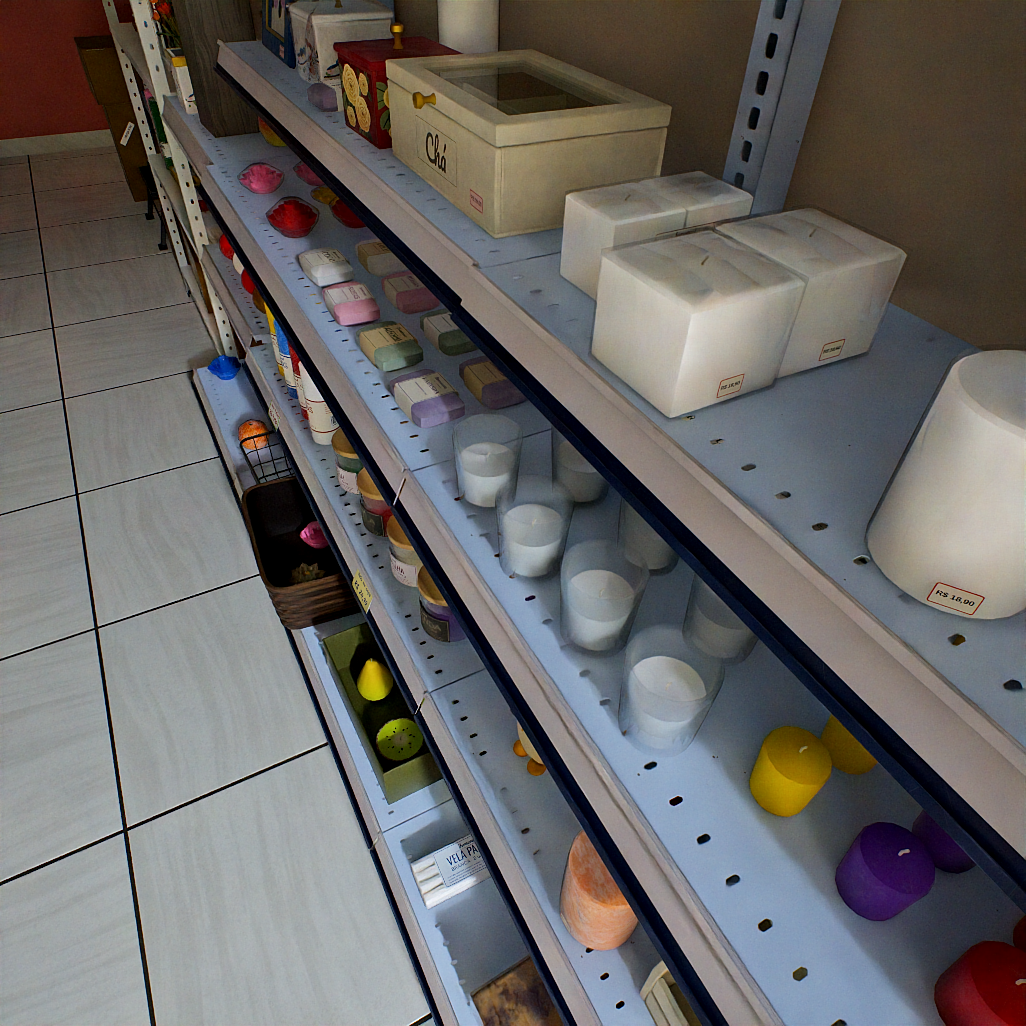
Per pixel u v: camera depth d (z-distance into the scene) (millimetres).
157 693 1464
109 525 1818
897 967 361
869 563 326
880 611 305
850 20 539
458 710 860
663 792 426
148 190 3216
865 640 301
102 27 3739
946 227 522
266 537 1464
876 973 359
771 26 541
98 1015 1061
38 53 3683
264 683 1488
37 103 3802
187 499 1898
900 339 480
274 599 1234
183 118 1435
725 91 661
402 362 753
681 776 434
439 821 1064
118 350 2442
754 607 343
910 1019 345
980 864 261
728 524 356
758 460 379
